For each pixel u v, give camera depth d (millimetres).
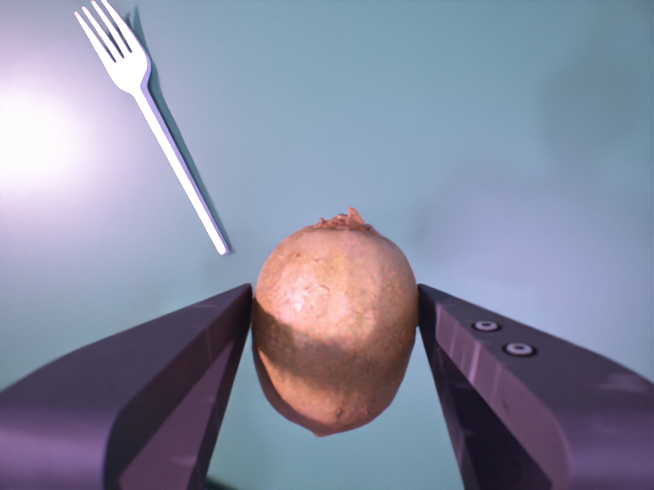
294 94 419
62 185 452
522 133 398
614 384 79
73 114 445
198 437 110
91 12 436
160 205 441
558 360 89
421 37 402
